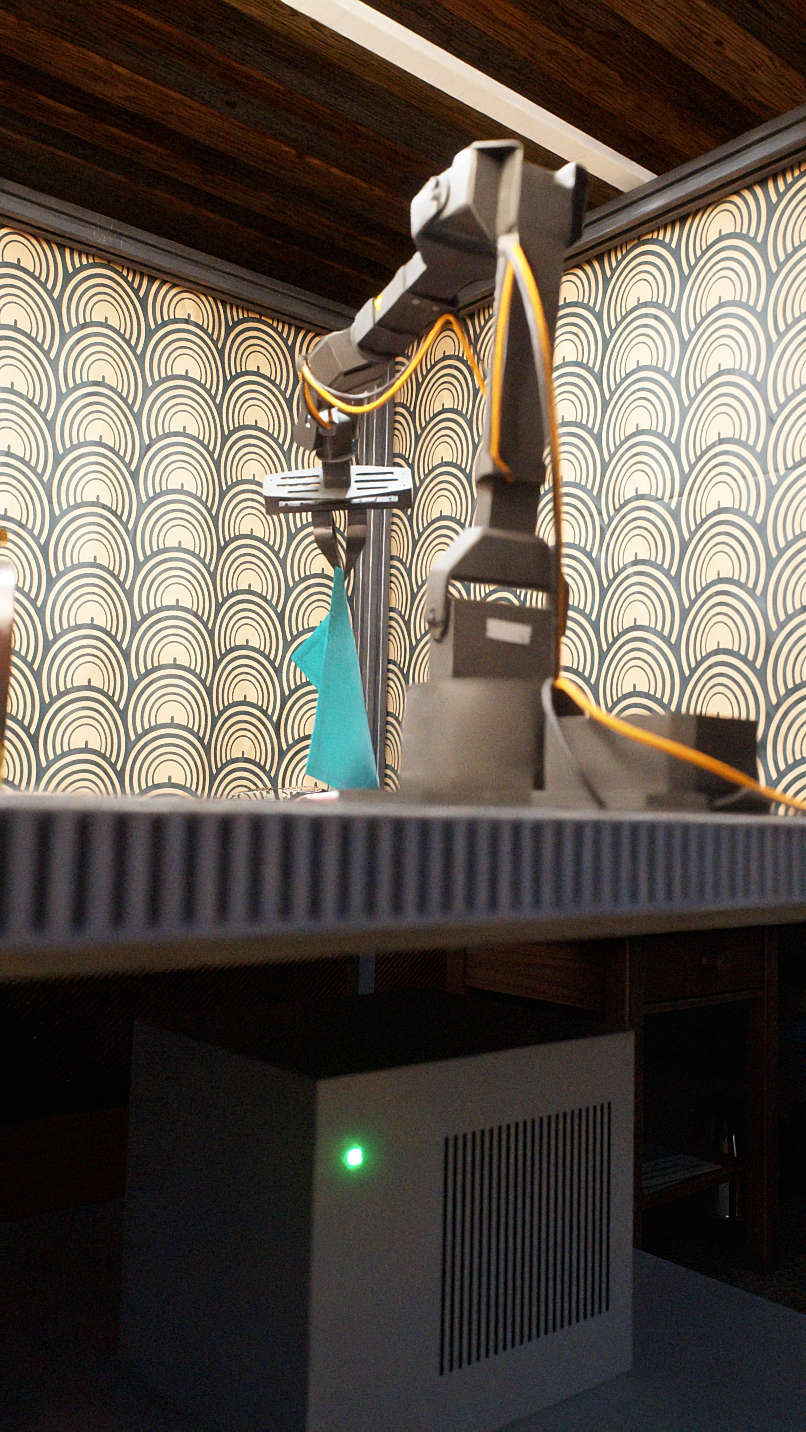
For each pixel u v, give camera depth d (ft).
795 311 4.294
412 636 5.856
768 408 4.340
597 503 4.985
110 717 5.149
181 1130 3.265
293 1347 2.786
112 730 5.156
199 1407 3.088
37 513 4.975
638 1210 5.451
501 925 1.697
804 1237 6.685
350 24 3.784
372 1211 2.877
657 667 4.662
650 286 4.828
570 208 2.592
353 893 1.363
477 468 2.587
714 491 4.497
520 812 1.546
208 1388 3.061
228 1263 3.031
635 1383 3.388
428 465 5.866
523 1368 3.180
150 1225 3.361
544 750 2.423
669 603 4.651
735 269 4.488
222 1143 3.096
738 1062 10.774
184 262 5.331
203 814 1.237
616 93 8.066
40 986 5.294
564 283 5.209
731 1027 10.856
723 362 4.500
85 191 9.584
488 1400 3.092
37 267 5.025
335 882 1.347
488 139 8.657
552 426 2.139
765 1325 3.799
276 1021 3.538
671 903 1.742
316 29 7.483
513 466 2.565
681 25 7.357
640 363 4.840
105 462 5.173
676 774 2.073
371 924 1.374
